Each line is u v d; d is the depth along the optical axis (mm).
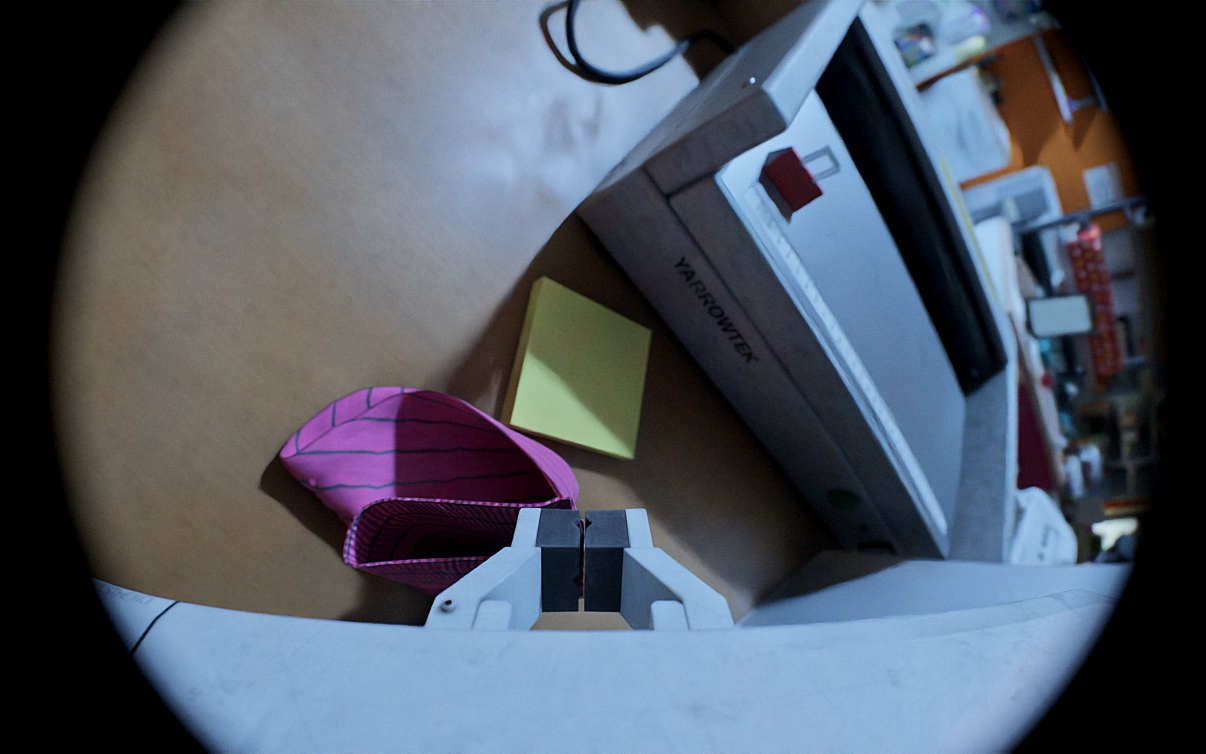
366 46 208
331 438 169
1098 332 1628
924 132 337
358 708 54
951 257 373
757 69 220
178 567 139
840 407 276
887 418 292
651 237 252
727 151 198
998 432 383
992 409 401
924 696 57
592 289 273
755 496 338
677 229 240
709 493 308
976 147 2354
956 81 2186
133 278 143
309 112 189
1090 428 3268
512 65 262
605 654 65
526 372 225
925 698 56
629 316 288
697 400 315
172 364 148
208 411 153
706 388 323
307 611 162
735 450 332
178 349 150
